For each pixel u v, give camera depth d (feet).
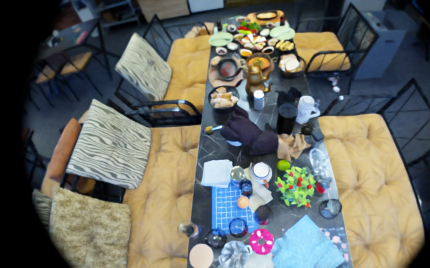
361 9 6.805
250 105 4.228
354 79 7.317
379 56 6.370
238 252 2.708
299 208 2.989
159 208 4.015
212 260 2.493
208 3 11.444
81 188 4.351
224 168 3.433
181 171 4.413
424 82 7.217
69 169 3.121
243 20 6.068
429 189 4.948
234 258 2.666
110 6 10.323
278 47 5.113
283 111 3.523
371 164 4.062
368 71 6.979
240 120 3.250
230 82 4.589
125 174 3.988
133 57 4.853
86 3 10.118
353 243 3.327
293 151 3.477
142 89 5.165
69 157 3.684
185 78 6.254
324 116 4.936
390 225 3.357
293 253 2.616
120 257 3.239
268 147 3.159
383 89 7.188
